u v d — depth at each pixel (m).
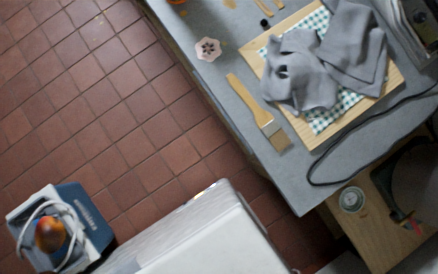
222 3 0.775
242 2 0.776
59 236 1.218
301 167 0.766
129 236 1.643
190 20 0.772
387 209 1.147
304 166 0.766
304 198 0.764
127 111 1.662
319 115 0.756
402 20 0.736
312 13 0.764
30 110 1.654
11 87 1.656
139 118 1.662
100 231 1.495
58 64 1.664
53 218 1.257
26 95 1.656
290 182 0.765
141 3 1.478
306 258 1.654
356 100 0.759
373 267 1.140
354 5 0.737
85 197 1.589
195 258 0.805
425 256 1.127
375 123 0.772
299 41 0.734
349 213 1.145
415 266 1.117
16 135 1.649
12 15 1.668
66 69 1.667
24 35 1.665
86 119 1.657
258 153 0.765
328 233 1.660
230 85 0.766
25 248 1.274
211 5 0.774
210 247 0.807
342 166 0.768
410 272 1.107
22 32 1.666
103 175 1.650
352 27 0.749
